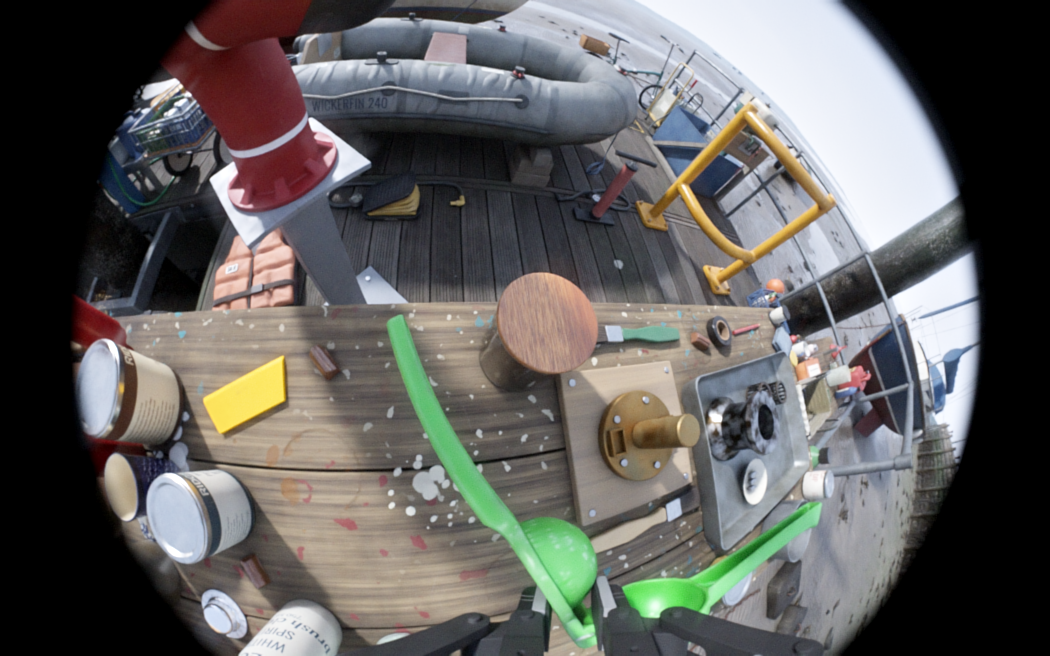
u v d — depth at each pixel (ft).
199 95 0.423
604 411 1.180
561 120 3.758
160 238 2.731
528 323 0.829
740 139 5.395
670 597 0.377
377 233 4.068
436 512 0.907
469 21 9.054
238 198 0.951
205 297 2.784
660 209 5.864
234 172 0.980
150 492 0.321
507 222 4.870
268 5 0.240
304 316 1.001
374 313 1.105
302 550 0.681
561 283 0.916
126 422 0.350
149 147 1.780
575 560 0.320
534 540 0.344
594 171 6.299
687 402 1.351
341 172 1.217
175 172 2.748
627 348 1.415
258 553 0.601
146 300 2.518
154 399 0.498
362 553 0.760
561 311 0.877
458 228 4.527
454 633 0.195
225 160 3.189
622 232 5.712
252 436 0.768
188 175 3.118
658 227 6.100
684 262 6.074
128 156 1.780
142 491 0.325
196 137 2.266
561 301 0.891
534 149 4.593
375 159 4.582
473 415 1.085
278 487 0.741
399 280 3.913
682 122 6.766
